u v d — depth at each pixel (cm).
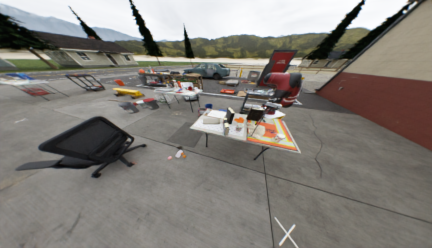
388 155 141.5
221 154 137.8
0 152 134.1
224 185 103.3
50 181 103.7
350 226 78.9
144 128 187.0
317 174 115.4
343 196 96.7
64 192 95.4
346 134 182.1
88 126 76.4
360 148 152.4
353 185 105.6
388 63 229.3
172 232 74.4
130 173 112.5
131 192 96.4
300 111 265.6
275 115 131.0
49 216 80.7
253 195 96.0
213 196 94.7
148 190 98.1
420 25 200.4
